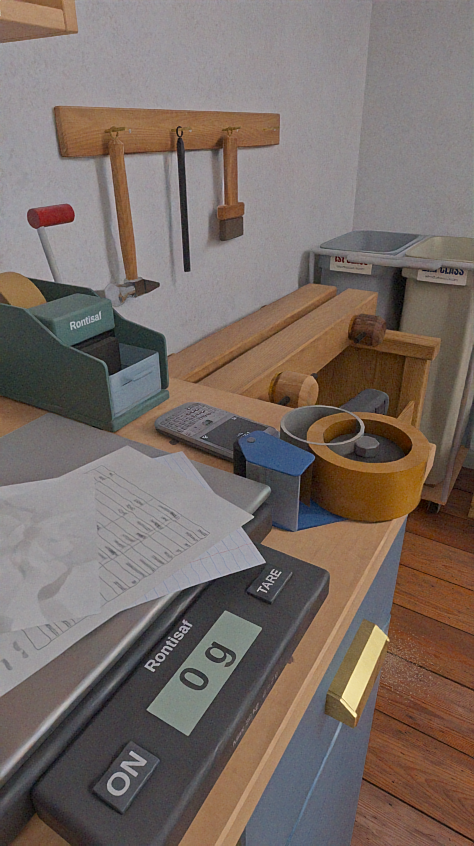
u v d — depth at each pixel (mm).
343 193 1858
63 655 285
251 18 1184
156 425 578
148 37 945
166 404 649
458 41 1617
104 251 976
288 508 464
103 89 889
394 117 1787
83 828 229
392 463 434
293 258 1645
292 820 452
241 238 1363
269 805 370
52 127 825
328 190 1746
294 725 318
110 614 307
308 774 464
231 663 298
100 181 930
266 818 372
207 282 1280
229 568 342
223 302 1362
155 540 363
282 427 488
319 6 1421
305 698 325
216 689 284
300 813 477
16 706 260
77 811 234
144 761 250
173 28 991
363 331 1261
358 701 451
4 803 235
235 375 948
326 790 563
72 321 586
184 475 432
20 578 332
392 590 638
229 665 297
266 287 1540
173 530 372
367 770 1135
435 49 1654
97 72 871
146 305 1111
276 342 1092
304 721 402
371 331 1252
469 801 1081
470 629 1451
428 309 1571
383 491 431
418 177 1822
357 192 1945
